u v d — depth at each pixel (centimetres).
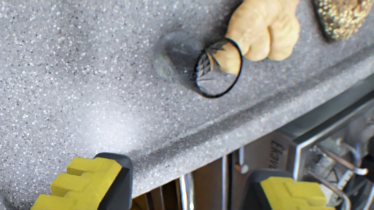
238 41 23.7
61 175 8.8
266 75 29.2
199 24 25.2
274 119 28.7
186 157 29.1
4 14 22.3
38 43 23.9
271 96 30.4
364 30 28.3
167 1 23.8
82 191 8.0
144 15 24.1
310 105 28.8
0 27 22.7
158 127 30.1
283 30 23.3
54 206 7.6
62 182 8.5
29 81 25.4
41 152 29.1
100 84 26.6
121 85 27.0
